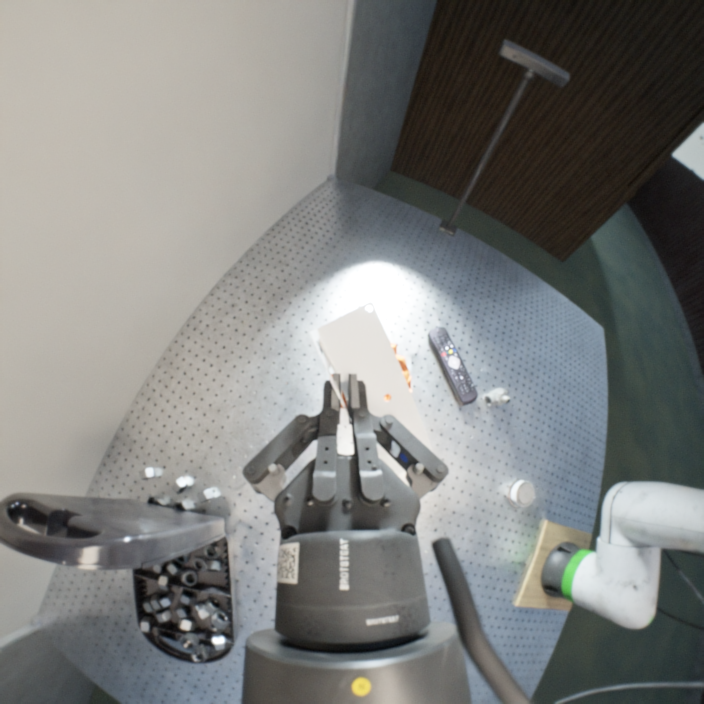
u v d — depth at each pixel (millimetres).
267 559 383
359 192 804
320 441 147
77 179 167
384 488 124
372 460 140
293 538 96
